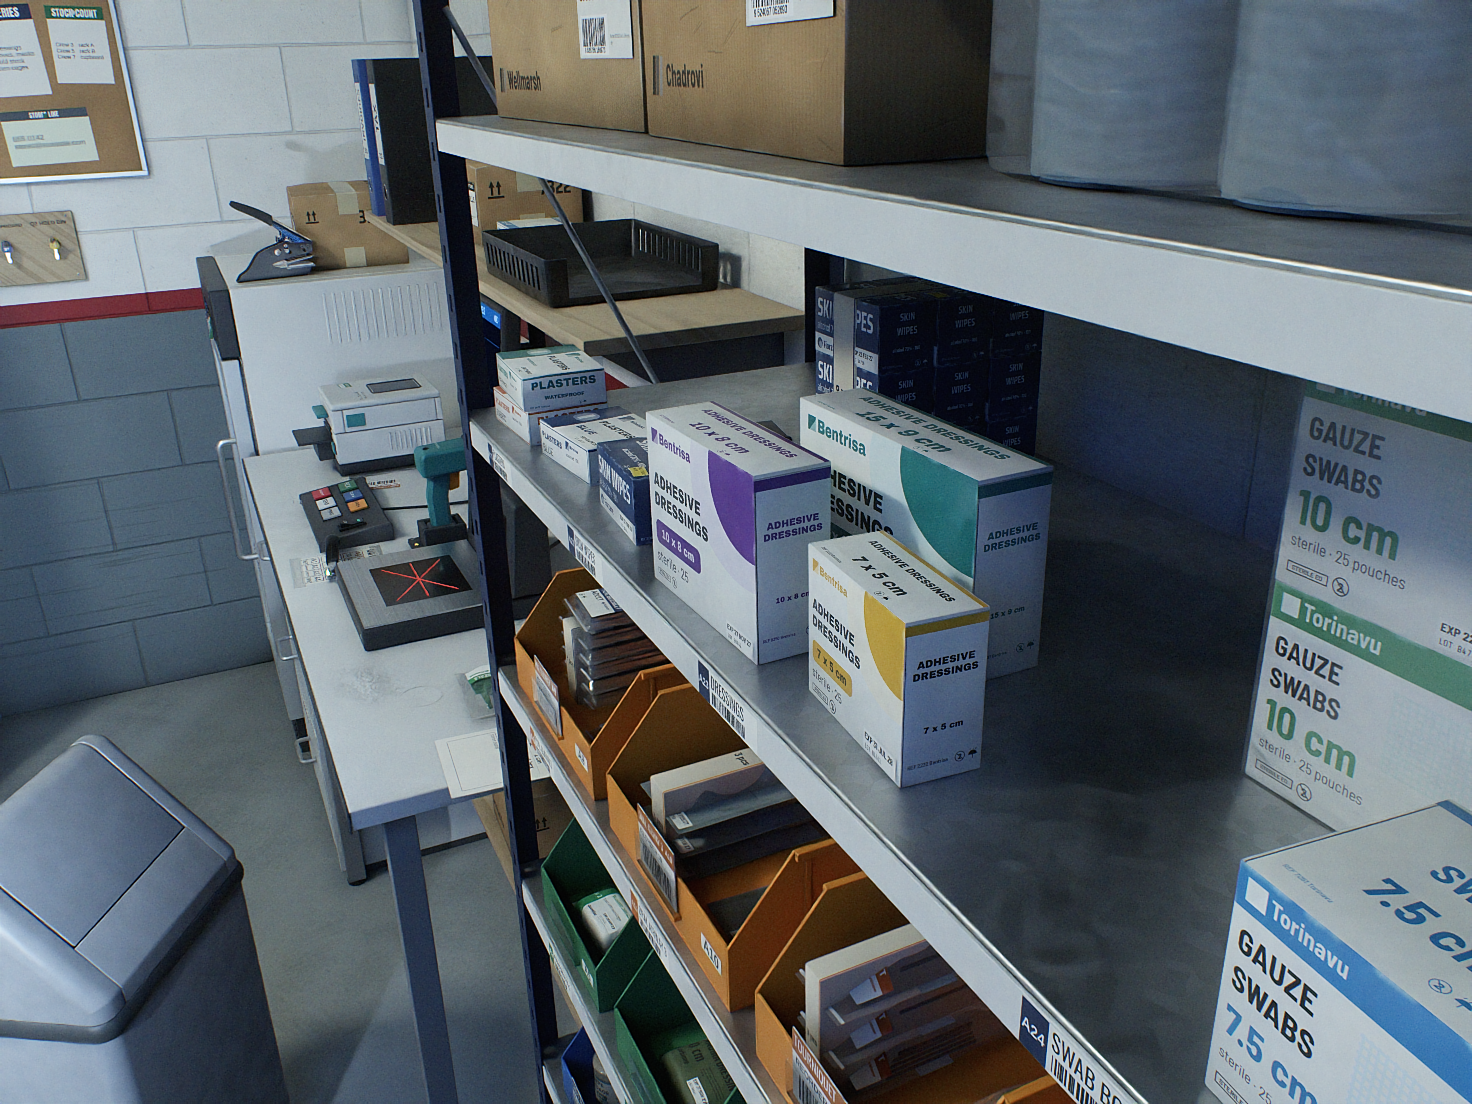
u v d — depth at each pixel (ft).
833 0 1.842
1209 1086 1.432
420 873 5.174
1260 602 2.668
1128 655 2.453
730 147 2.317
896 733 2.008
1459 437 1.582
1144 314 1.175
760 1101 2.677
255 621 12.326
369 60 7.796
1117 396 3.492
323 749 8.743
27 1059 5.152
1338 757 1.855
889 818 1.956
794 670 2.430
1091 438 3.627
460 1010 7.870
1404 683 1.726
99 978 5.064
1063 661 2.437
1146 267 1.161
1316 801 1.912
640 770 3.584
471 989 8.045
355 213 9.669
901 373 3.186
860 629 2.074
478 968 8.229
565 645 4.263
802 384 4.505
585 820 3.706
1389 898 1.253
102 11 10.010
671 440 2.620
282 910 8.845
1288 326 1.025
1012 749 2.137
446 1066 5.583
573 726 3.804
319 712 5.617
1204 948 1.658
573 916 4.711
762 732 2.267
